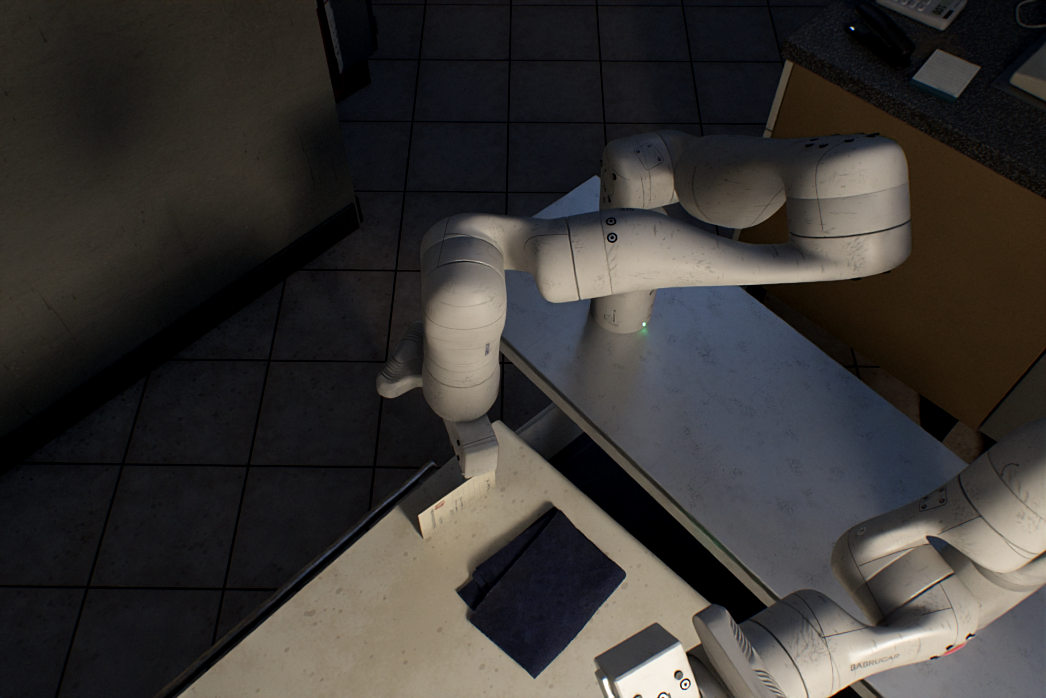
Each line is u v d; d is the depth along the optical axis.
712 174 0.855
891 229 0.685
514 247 0.753
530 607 1.046
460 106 2.909
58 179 1.815
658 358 1.301
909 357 1.993
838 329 2.105
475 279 0.710
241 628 1.122
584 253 0.710
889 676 1.049
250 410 2.270
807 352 1.306
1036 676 1.048
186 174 2.046
